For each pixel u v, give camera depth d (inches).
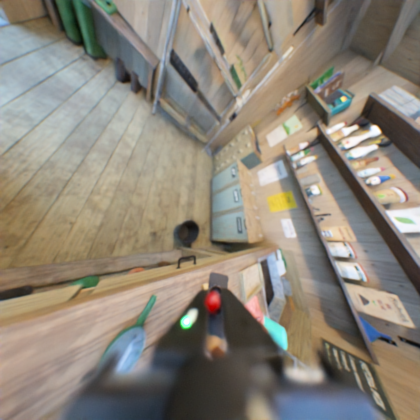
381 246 26.37
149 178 43.05
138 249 33.80
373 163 30.42
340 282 25.75
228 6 35.48
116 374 2.12
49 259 22.20
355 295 25.58
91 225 27.86
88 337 6.06
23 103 25.35
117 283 9.71
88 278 18.96
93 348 6.07
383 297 22.93
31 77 27.43
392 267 24.67
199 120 70.44
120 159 37.25
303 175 43.39
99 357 6.13
